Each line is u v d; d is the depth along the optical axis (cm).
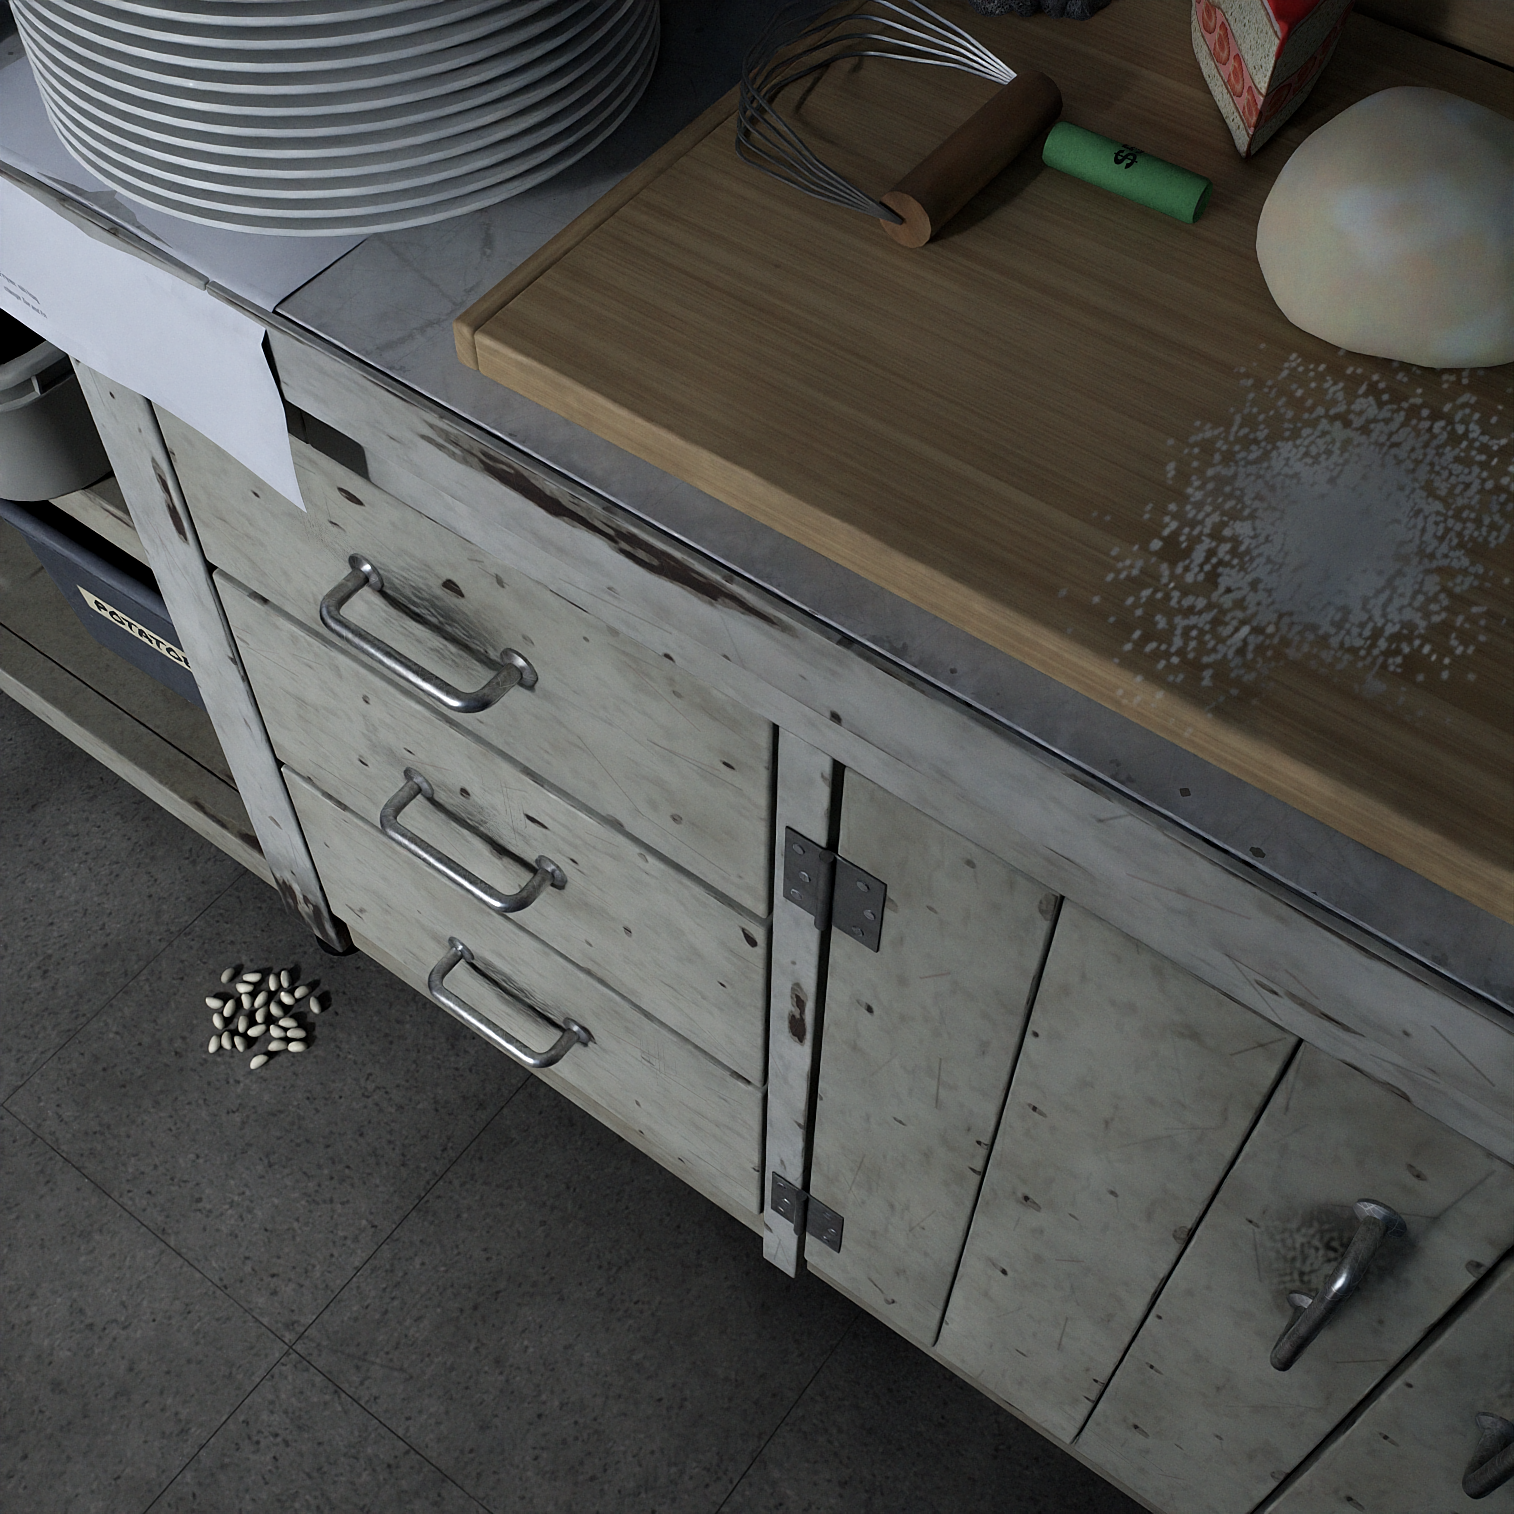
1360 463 65.6
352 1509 120.9
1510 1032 55.2
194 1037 140.8
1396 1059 65.2
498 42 68.2
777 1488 122.0
